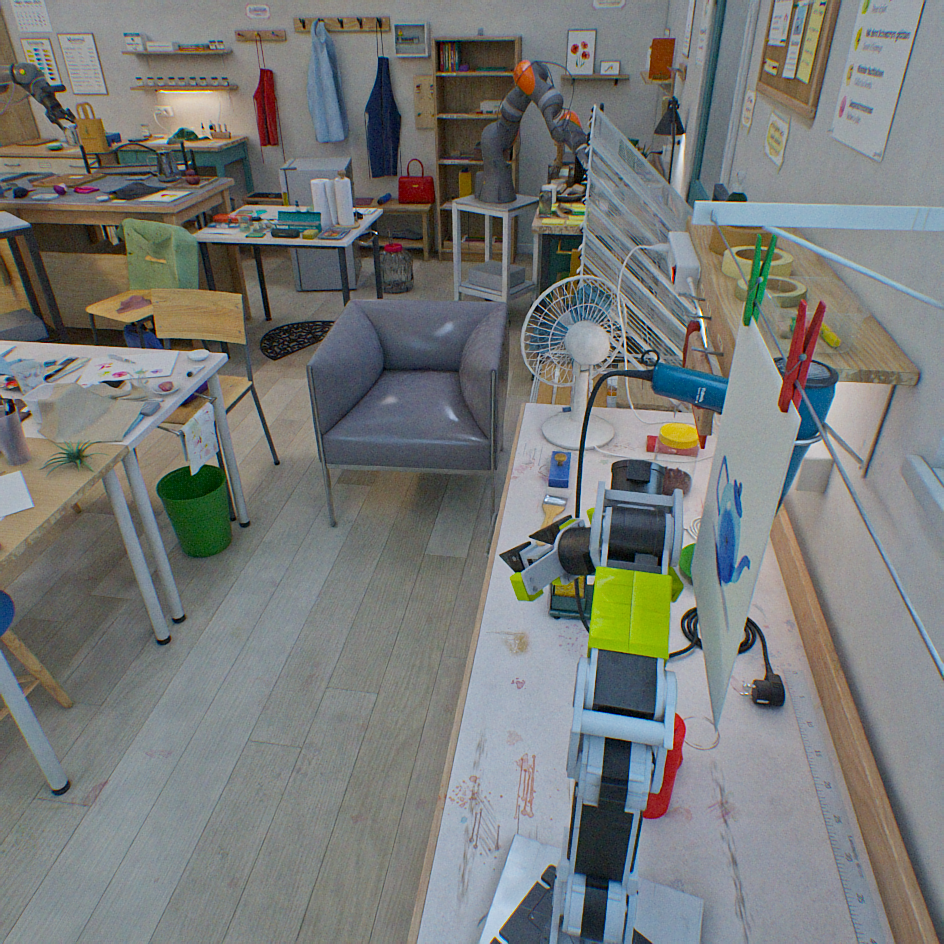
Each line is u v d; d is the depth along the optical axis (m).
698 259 1.408
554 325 1.642
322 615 2.508
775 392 0.495
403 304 3.059
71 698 2.217
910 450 0.937
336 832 1.846
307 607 2.542
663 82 4.290
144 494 2.205
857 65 1.232
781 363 0.873
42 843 1.831
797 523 1.373
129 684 2.260
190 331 3.002
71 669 2.314
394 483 3.199
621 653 0.600
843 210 0.789
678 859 0.899
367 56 5.539
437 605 2.543
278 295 5.320
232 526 2.946
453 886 0.874
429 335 3.004
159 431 3.619
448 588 2.617
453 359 3.031
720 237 1.347
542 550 0.803
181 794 1.941
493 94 5.518
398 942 1.627
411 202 5.861
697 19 3.440
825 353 0.973
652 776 0.609
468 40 5.096
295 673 2.290
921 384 0.921
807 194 1.470
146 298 3.943
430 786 1.952
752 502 0.534
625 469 0.757
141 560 2.216
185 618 2.498
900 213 0.782
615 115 5.486
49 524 1.766
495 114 5.384
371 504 3.065
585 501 1.550
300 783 1.964
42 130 6.249
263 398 3.913
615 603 0.623
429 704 2.186
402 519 2.972
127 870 1.771
